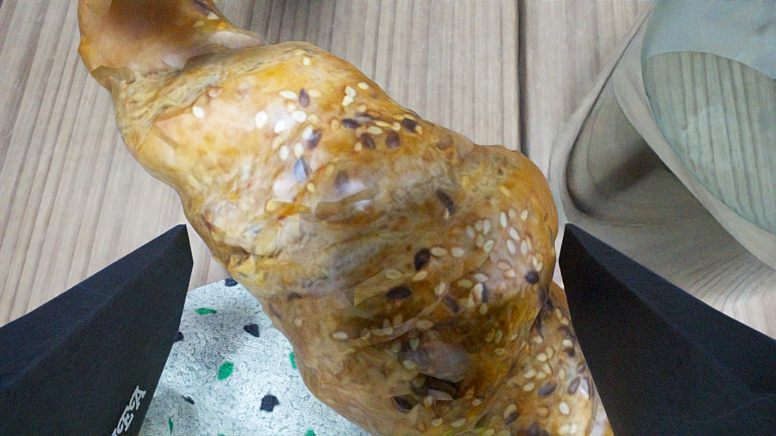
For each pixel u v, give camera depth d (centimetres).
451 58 25.0
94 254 20.3
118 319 9.6
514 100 24.6
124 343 9.9
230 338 17.9
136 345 10.3
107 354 9.4
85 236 20.5
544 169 23.5
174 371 17.1
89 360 8.9
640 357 9.7
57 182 21.1
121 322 9.7
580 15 26.6
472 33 25.6
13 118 21.8
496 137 23.8
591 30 26.4
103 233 20.6
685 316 9.1
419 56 24.8
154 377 11.0
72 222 20.6
